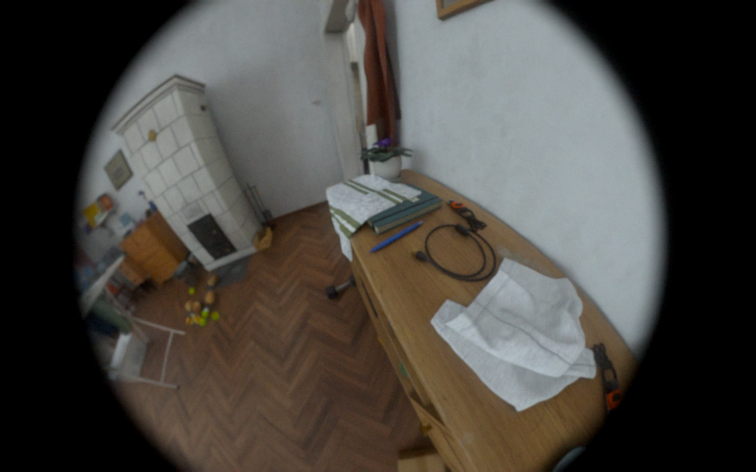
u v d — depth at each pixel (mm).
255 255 1493
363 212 340
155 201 680
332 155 1802
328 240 1556
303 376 682
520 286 174
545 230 221
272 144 1429
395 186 428
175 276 1035
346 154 1728
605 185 82
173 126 500
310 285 1171
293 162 1663
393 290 224
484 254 246
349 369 726
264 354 764
